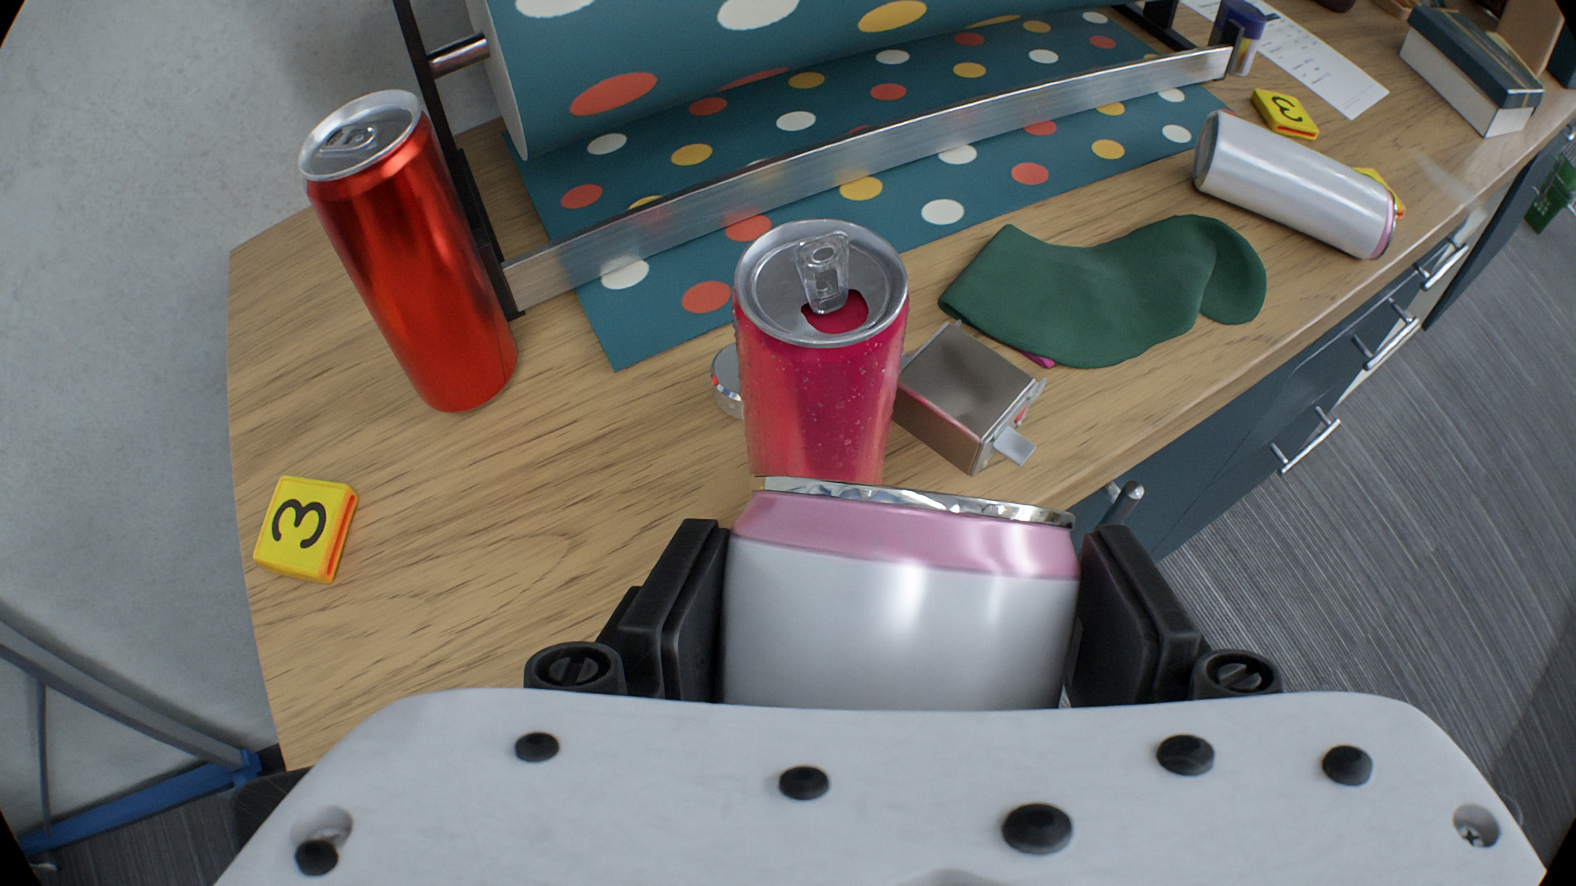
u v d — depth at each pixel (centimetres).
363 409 37.3
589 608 31.8
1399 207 45.0
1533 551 121.4
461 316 32.1
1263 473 114.5
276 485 34.8
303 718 28.5
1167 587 10.0
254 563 32.4
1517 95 50.8
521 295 38.6
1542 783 90.7
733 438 36.1
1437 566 122.5
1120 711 5.5
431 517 34.0
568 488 34.8
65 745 69.6
